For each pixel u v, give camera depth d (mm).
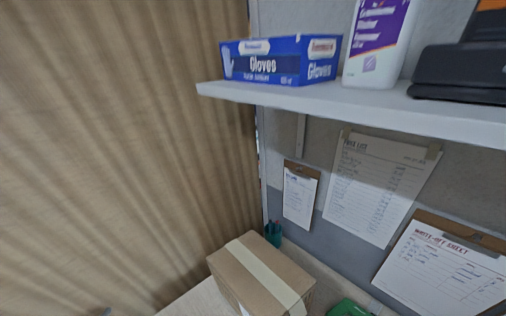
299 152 584
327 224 667
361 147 451
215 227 782
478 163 330
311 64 308
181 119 505
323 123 494
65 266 492
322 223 683
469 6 261
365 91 267
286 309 455
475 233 382
